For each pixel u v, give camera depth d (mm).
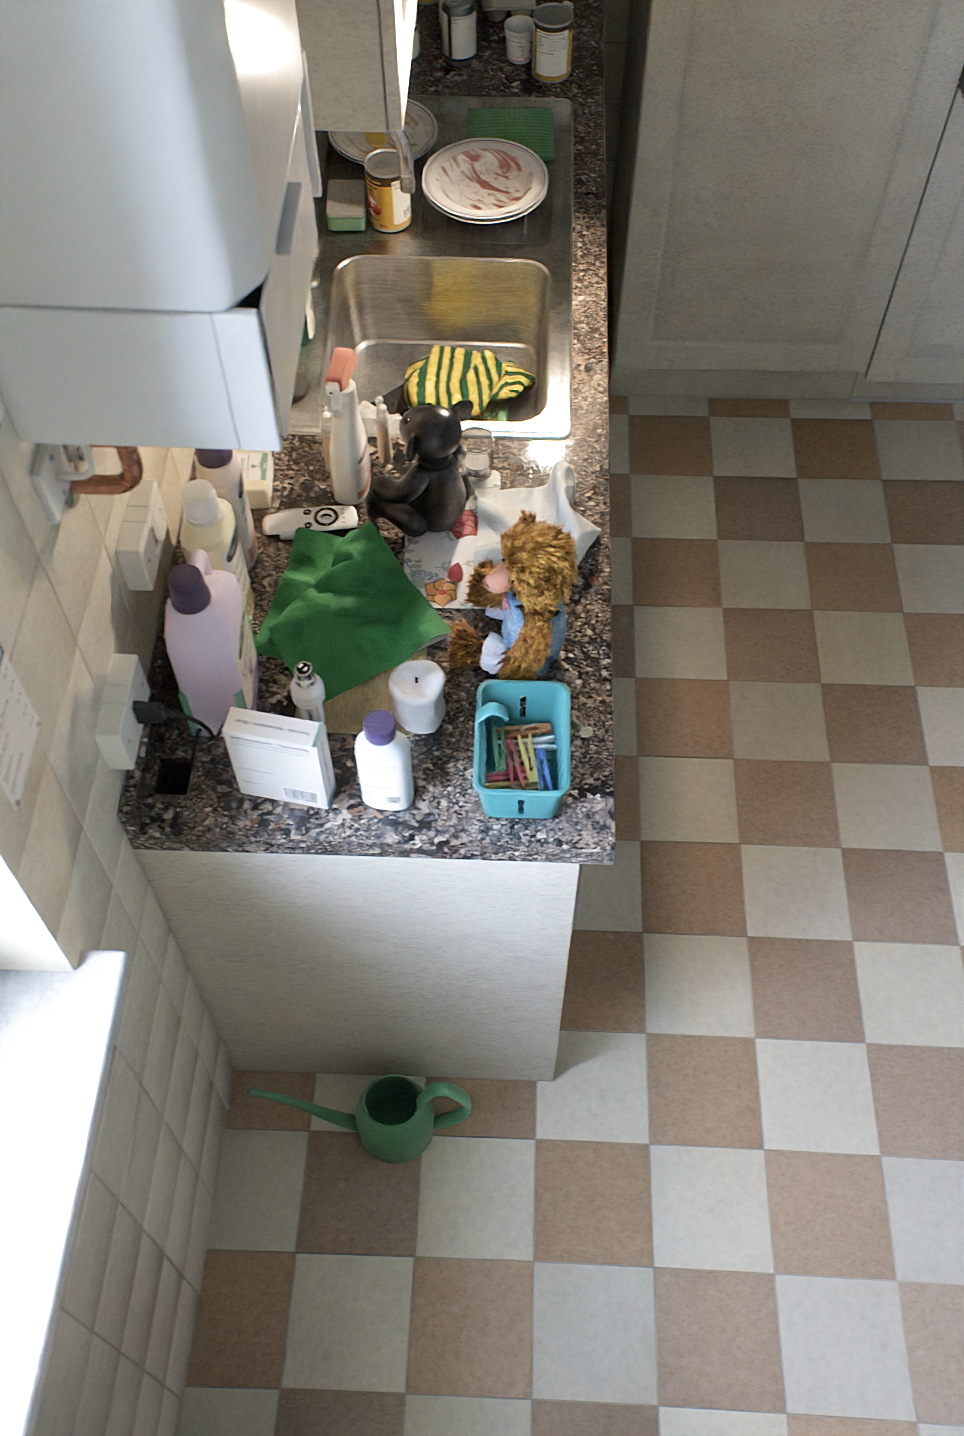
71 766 1510
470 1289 2274
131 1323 1857
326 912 1898
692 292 3071
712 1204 2346
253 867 1790
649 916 2639
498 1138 2409
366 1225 2330
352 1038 2316
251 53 1113
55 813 1464
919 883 2675
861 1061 2481
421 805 1746
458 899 1847
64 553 1467
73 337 1213
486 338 2461
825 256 2980
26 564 1356
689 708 2904
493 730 1778
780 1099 2443
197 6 990
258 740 1634
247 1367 2216
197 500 1696
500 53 2663
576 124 2539
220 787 1763
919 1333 2238
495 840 1717
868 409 3390
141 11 966
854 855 2709
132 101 1023
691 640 3004
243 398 1264
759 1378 2202
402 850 1733
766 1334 2236
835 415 3380
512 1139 2407
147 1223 1912
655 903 2654
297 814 1740
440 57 2657
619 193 3263
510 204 2391
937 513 3201
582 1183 2365
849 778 2807
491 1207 2344
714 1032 2511
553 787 1756
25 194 1094
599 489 2044
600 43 2679
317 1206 2348
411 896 1845
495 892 1824
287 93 1277
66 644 1480
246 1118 2431
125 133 1045
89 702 1565
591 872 2692
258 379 1244
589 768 1775
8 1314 1358
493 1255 2303
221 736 1800
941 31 2566
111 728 1589
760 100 2687
